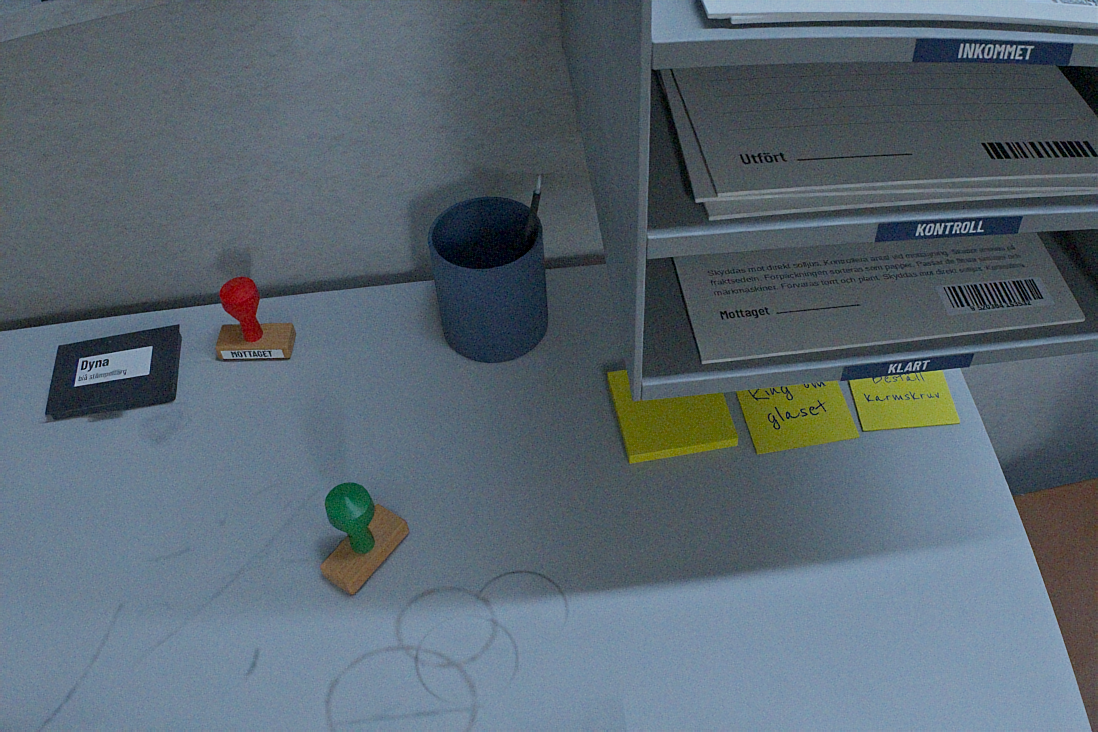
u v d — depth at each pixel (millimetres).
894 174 412
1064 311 487
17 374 767
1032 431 1134
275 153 739
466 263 775
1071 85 463
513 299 712
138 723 571
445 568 646
